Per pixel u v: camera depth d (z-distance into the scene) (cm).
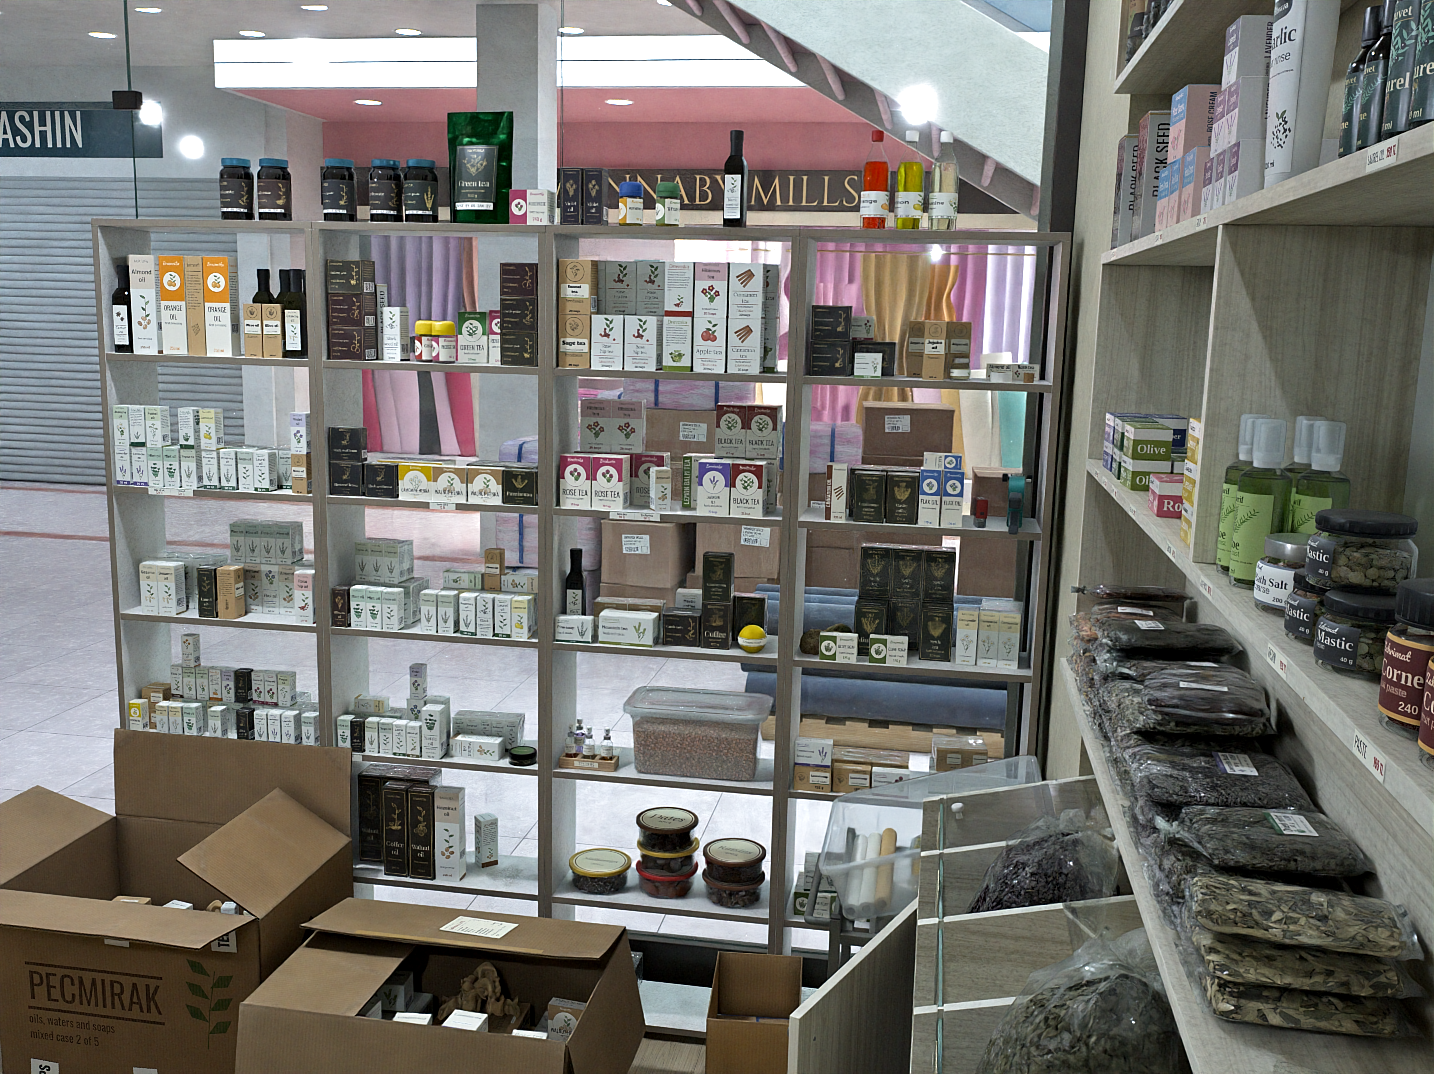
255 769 327.0
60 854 314.4
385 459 321.0
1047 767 296.7
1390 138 77.7
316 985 273.6
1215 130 136.7
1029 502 335.7
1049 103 318.8
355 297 308.0
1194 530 129.7
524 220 297.5
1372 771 74.7
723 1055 281.4
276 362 311.9
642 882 325.7
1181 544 140.6
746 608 315.1
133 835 335.3
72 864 319.1
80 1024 293.0
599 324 298.7
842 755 315.3
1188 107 156.4
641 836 325.5
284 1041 262.9
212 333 314.8
